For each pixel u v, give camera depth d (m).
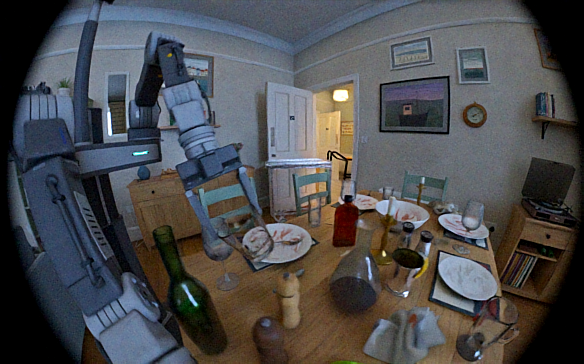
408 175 1.276
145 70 0.318
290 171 2.591
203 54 1.787
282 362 0.205
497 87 0.824
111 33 0.970
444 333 0.221
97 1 0.182
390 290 0.373
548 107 0.443
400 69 1.495
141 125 0.453
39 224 0.051
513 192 0.855
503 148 0.896
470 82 0.994
